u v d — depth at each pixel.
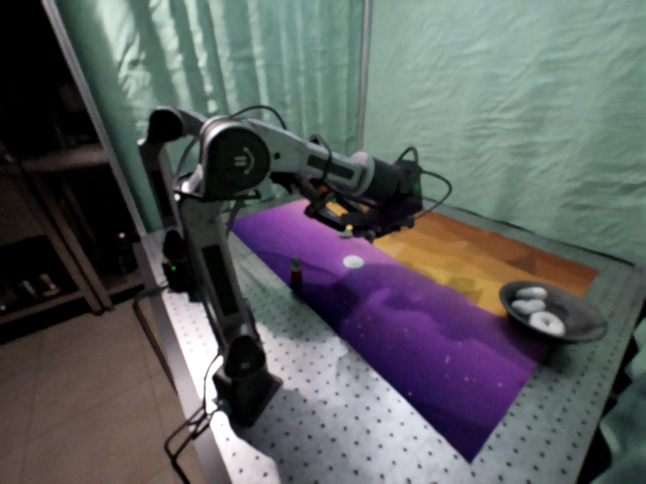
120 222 2.090
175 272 0.692
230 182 0.256
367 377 0.493
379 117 1.338
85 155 1.269
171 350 0.552
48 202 1.254
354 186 0.346
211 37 0.896
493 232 0.948
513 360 0.515
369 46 1.238
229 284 0.331
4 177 1.128
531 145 0.896
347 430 0.418
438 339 0.558
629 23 0.655
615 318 0.609
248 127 0.241
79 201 1.887
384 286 0.706
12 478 0.932
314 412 0.446
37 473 0.943
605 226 0.817
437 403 0.448
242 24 0.935
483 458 0.385
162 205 0.606
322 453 0.392
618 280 0.725
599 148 0.762
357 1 1.151
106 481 0.922
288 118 1.166
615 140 0.738
